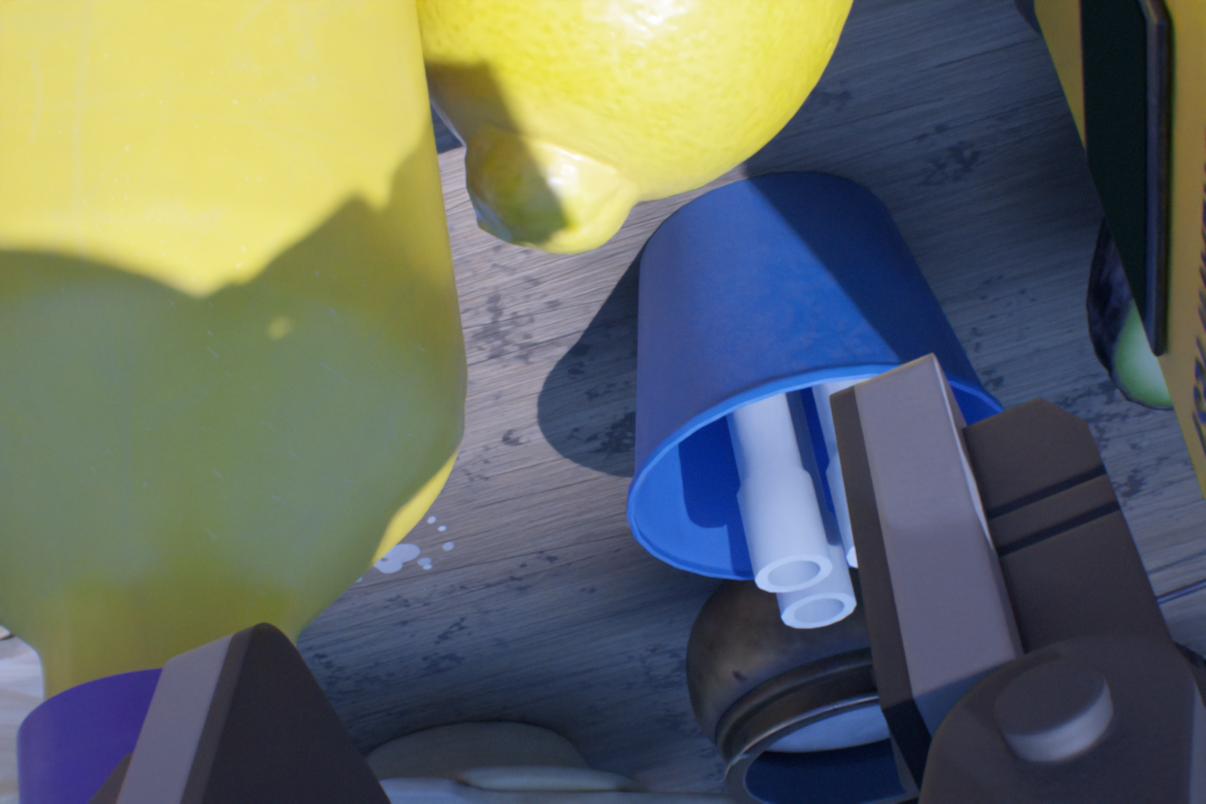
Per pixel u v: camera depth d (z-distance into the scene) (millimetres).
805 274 402
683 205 427
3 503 219
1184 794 83
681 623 583
